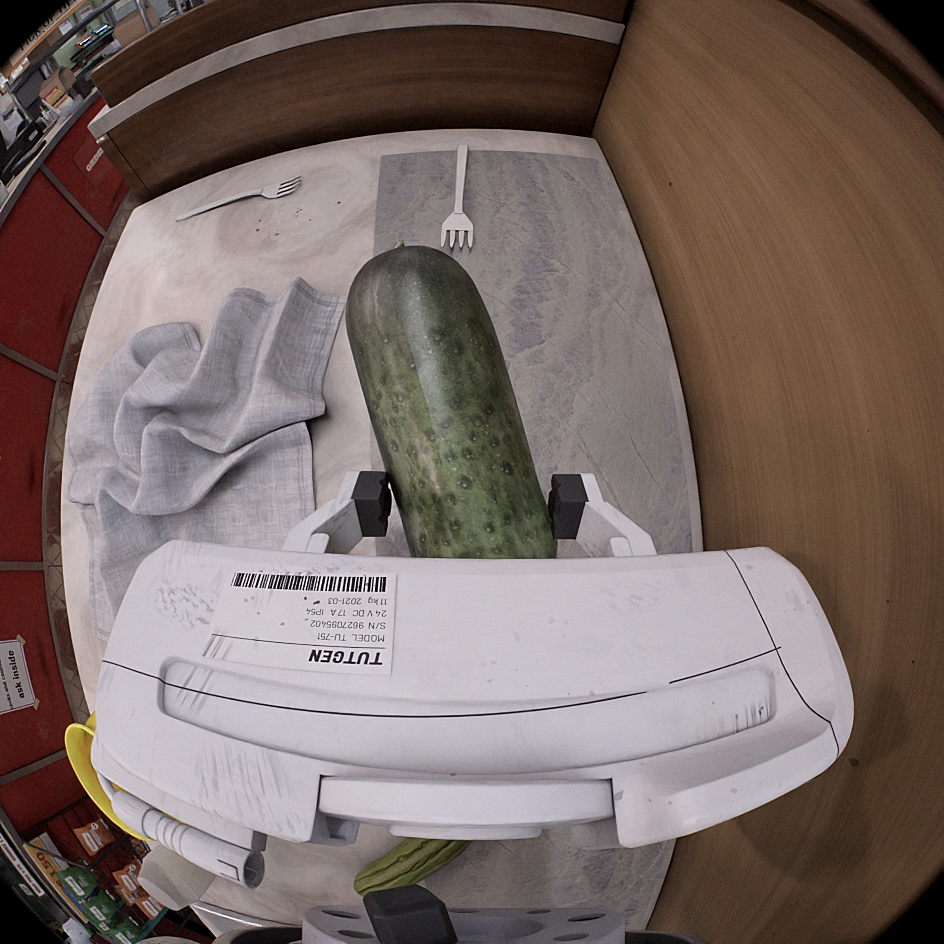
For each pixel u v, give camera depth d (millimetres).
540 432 269
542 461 266
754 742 55
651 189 261
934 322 63
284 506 254
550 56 227
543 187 303
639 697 72
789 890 72
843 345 123
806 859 78
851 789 79
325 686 72
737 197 167
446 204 295
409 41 205
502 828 53
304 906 196
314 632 82
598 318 284
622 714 70
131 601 81
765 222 152
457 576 96
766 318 176
